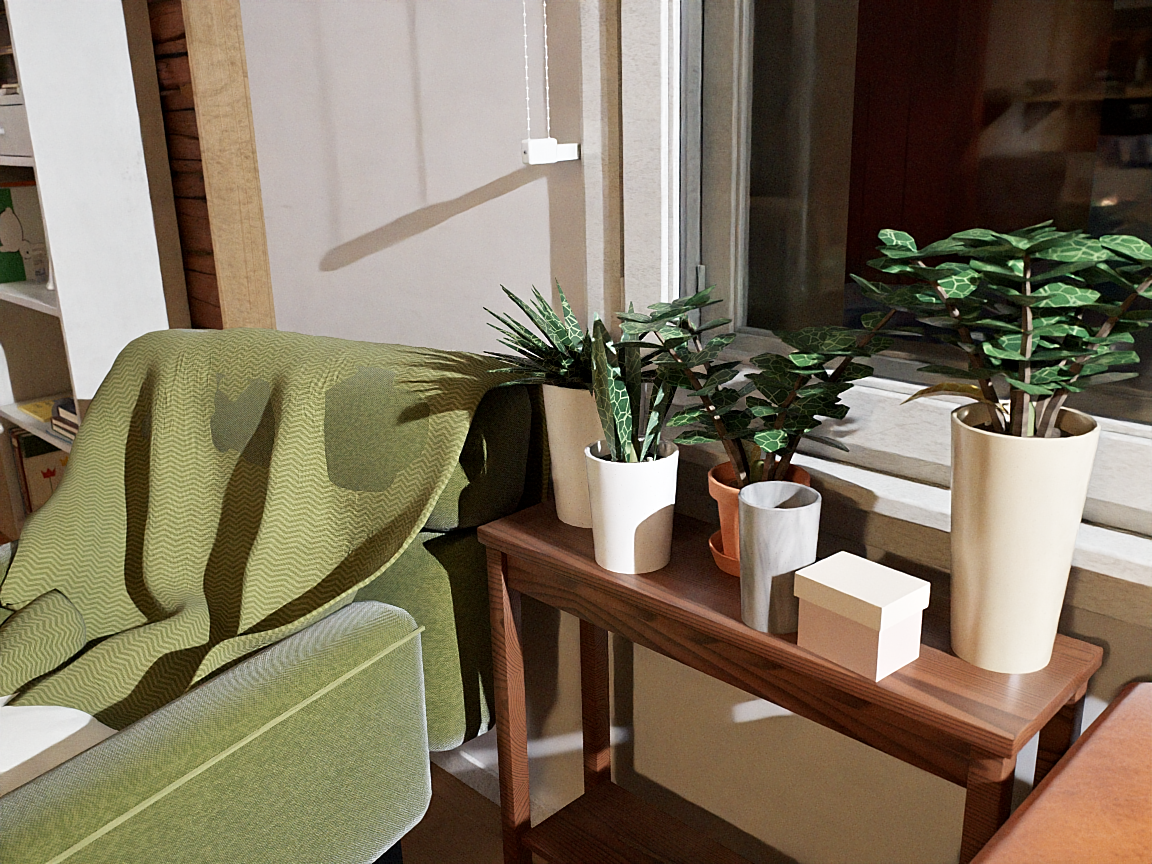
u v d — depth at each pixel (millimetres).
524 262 1477
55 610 1402
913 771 1208
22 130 2245
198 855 1008
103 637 1488
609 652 1542
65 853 887
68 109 2255
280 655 1150
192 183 2415
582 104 1313
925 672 898
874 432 1115
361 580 1257
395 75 1585
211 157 2047
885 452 1113
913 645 913
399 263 1688
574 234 1395
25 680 1320
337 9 1649
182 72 2328
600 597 1126
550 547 1172
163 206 2441
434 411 1295
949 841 1195
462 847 1732
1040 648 888
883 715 899
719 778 1438
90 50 2263
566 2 1311
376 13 1583
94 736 1188
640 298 1307
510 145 1442
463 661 1355
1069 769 795
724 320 1120
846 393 1128
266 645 1215
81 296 2348
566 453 1199
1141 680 998
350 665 1166
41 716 1218
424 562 1336
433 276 1633
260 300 2040
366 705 1187
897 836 1245
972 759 838
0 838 871
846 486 1112
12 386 2892
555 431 1202
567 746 1668
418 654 1265
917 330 958
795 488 990
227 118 1969
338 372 1381
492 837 1754
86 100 2277
